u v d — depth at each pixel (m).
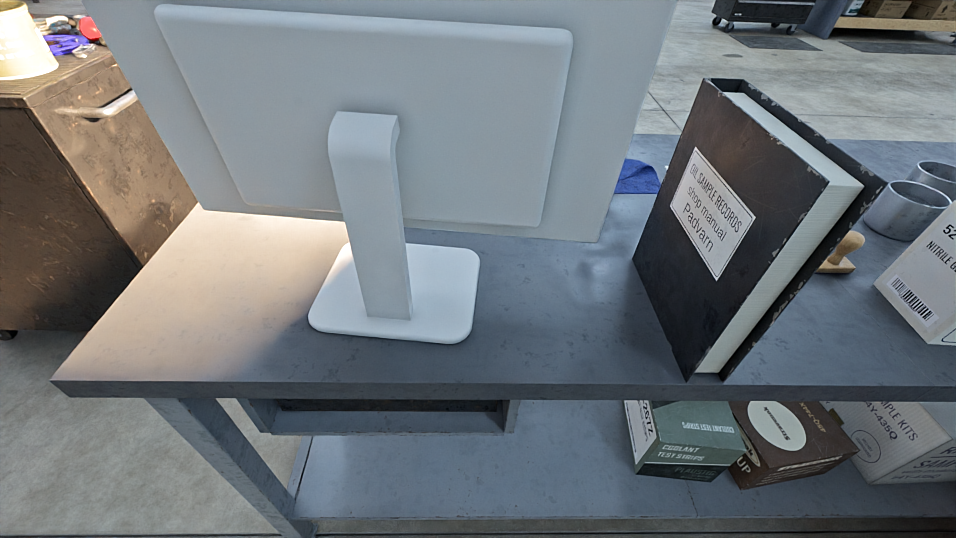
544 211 0.512
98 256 1.249
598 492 1.078
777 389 0.529
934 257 0.576
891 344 0.576
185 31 0.373
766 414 1.093
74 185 1.081
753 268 0.401
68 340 1.626
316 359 0.526
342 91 0.401
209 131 0.473
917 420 0.993
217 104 0.423
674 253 0.551
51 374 1.515
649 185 0.860
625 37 0.363
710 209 0.472
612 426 1.212
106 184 1.144
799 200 0.347
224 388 0.509
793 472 1.061
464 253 0.667
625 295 0.627
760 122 0.424
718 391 0.530
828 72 4.470
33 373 1.516
